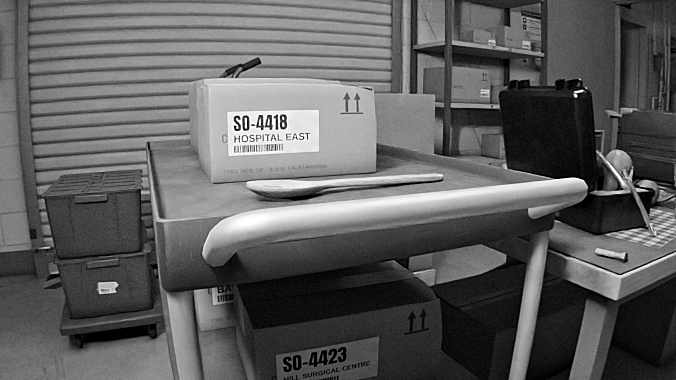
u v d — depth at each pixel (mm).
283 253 404
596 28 3540
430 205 354
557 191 416
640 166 1228
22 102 2226
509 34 3188
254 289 709
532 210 520
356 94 688
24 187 2314
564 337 1117
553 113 697
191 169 763
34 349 1658
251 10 2695
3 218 2349
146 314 1777
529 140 778
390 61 3160
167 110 2615
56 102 2333
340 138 690
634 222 729
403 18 3206
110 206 1657
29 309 2014
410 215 347
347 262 433
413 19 3176
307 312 636
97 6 2316
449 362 771
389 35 3117
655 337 1223
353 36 3009
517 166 834
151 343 1821
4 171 2310
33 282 2352
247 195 556
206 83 835
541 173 768
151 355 1727
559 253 638
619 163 792
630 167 793
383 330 656
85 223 1629
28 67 2216
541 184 412
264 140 645
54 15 2220
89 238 1649
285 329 598
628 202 711
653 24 4523
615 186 780
